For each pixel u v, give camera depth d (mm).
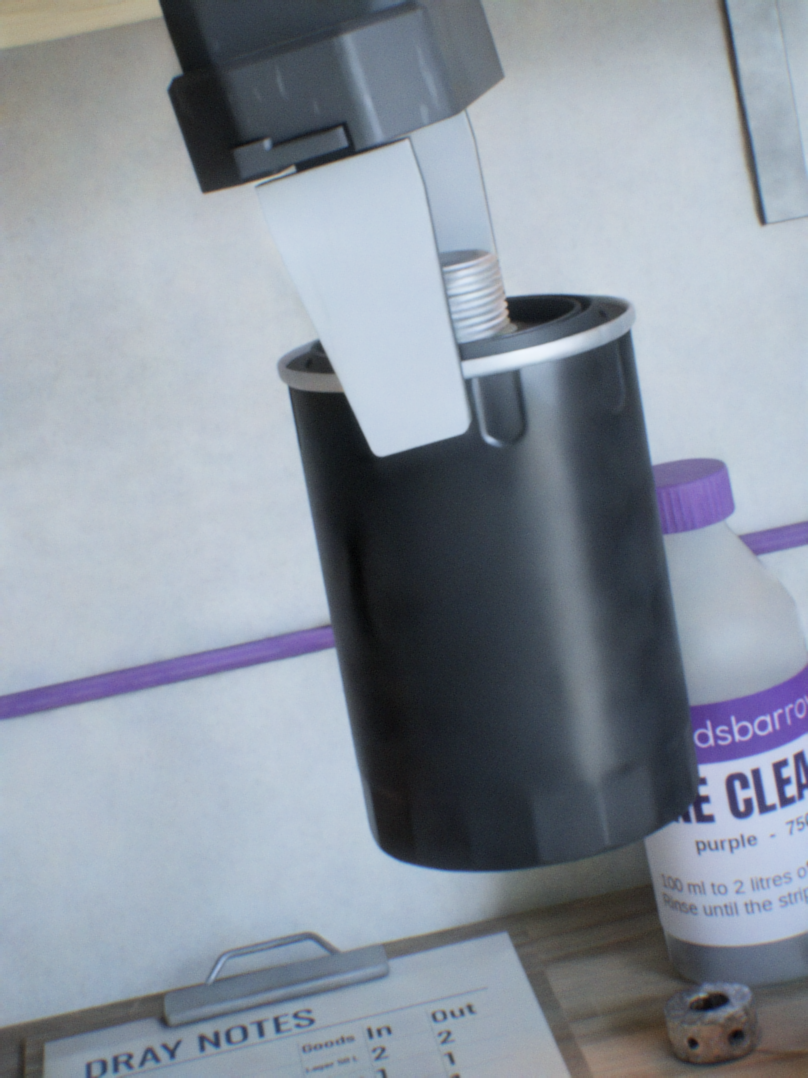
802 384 1169
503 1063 1045
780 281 1159
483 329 565
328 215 523
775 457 1175
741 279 1158
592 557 552
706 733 1047
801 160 1143
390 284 524
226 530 1163
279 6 519
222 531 1163
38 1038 1167
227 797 1188
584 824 560
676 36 1134
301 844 1195
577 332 556
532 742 554
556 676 552
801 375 1168
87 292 1138
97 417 1149
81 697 1159
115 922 1196
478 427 540
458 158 606
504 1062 1046
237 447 1156
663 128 1142
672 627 577
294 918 1202
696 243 1153
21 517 1155
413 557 549
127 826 1187
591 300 575
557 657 551
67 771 1180
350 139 508
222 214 1135
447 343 525
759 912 1062
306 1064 1081
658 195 1147
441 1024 1092
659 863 1083
